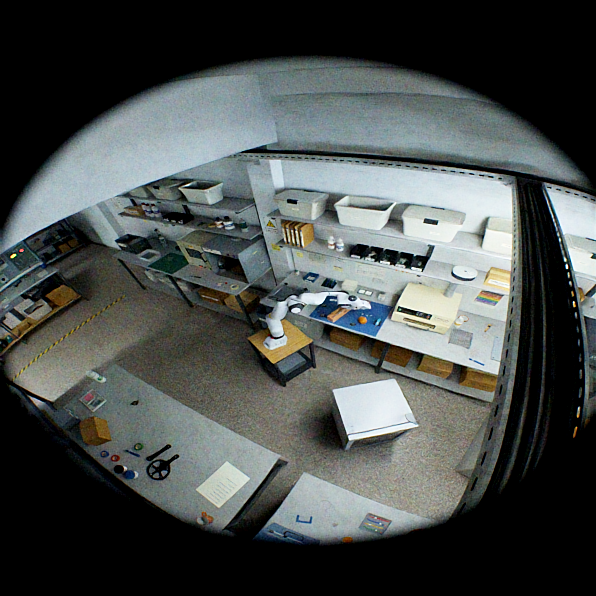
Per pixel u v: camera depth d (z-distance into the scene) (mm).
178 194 2711
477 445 2123
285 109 1760
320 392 2828
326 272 2945
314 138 1868
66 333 3670
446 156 1589
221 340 3449
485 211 1761
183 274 3211
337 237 2570
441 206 1883
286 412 2675
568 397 406
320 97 1594
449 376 2736
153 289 4355
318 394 2812
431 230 1748
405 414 1821
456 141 1487
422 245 2226
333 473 2197
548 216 927
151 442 1802
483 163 1520
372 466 2223
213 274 3174
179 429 1882
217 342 3427
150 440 1814
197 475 1622
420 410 2602
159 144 1262
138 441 1806
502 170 1373
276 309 2119
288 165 2155
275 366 2415
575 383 420
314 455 2332
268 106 1740
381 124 1595
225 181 2598
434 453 2264
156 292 4289
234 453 1740
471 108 1283
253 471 1642
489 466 325
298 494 1463
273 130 1905
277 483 2150
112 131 1030
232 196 2731
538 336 532
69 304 4190
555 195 1451
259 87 1577
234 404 2766
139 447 1770
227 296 3770
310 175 2149
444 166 1390
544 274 708
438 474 2114
